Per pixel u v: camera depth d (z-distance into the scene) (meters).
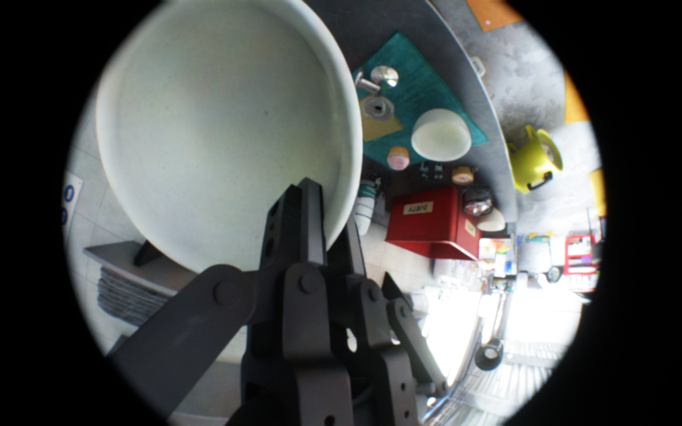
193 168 0.095
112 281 0.182
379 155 0.532
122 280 0.198
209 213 0.100
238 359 0.515
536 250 3.054
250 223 0.103
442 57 0.203
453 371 2.070
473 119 0.291
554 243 2.298
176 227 0.082
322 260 0.051
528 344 4.283
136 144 0.059
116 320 0.277
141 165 0.065
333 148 0.073
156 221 0.072
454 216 0.524
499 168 0.382
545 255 3.144
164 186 0.081
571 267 3.264
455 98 0.266
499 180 0.425
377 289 0.056
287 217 0.057
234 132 0.097
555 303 4.297
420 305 0.970
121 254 0.240
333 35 0.222
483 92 0.225
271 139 0.099
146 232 0.066
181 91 0.066
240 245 0.093
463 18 0.468
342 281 0.060
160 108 0.063
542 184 0.784
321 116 0.075
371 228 0.941
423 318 0.995
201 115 0.084
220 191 0.106
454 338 2.394
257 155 0.105
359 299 0.052
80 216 0.237
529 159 0.832
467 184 0.514
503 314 6.509
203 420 0.343
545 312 4.595
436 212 0.572
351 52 0.249
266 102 0.086
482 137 0.320
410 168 0.547
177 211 0.086
